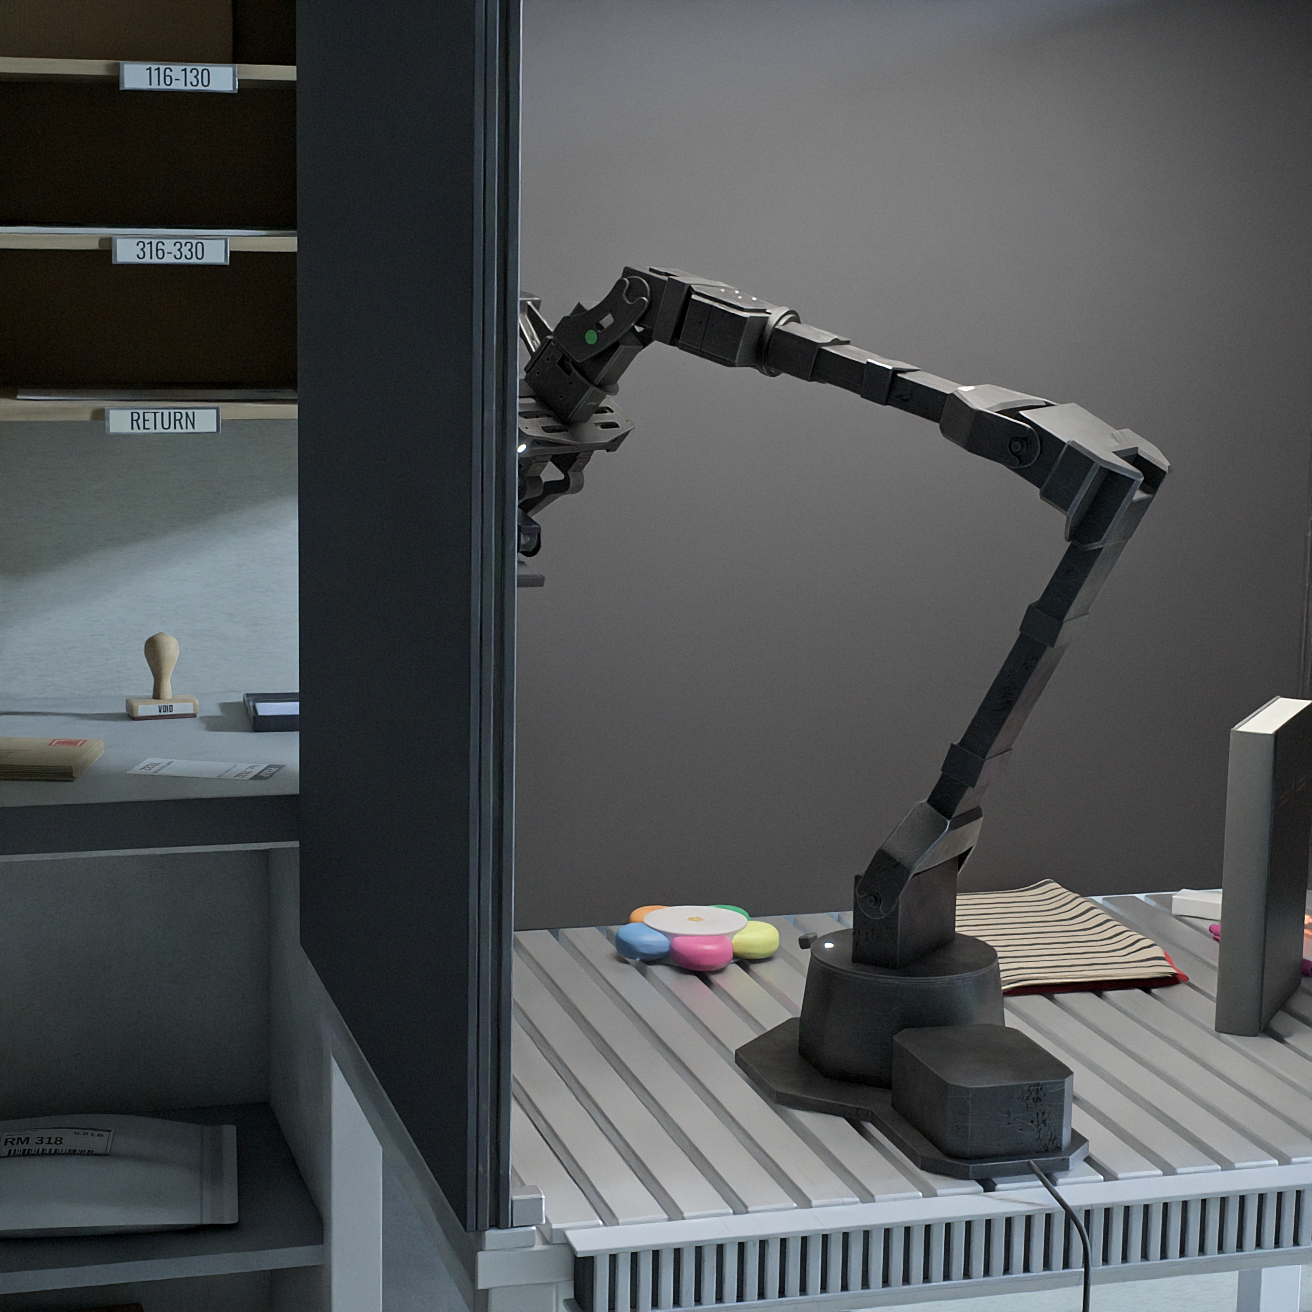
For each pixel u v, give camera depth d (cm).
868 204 213.2
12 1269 228.4
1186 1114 175.6
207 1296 272.4
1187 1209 163.2
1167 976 203.0
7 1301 266.9
